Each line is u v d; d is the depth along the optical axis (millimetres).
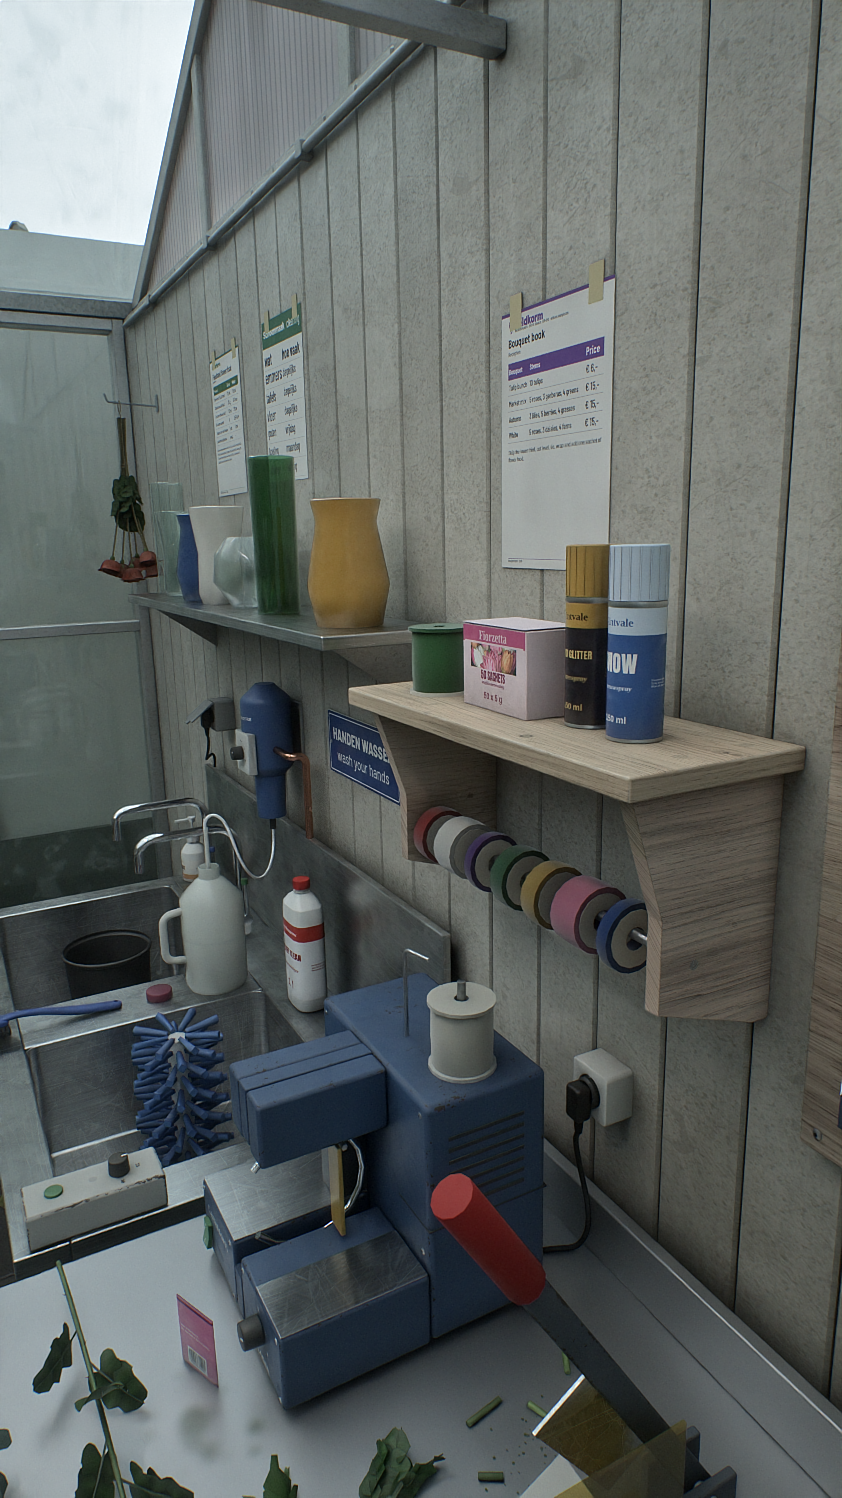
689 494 912
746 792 828
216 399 2140
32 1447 928
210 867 1876
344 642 1265
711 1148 999
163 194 2407
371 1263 1018
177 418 2453
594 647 891
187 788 2896
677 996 837
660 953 816
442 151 1201
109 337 2871
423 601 1404
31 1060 1700
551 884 998
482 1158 1003
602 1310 1075
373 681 1597
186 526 1991
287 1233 1086
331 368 1582
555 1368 1002
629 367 954
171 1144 1647
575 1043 1200
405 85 1260
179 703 2843
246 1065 1043
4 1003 1866
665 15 854
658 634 824
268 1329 957
